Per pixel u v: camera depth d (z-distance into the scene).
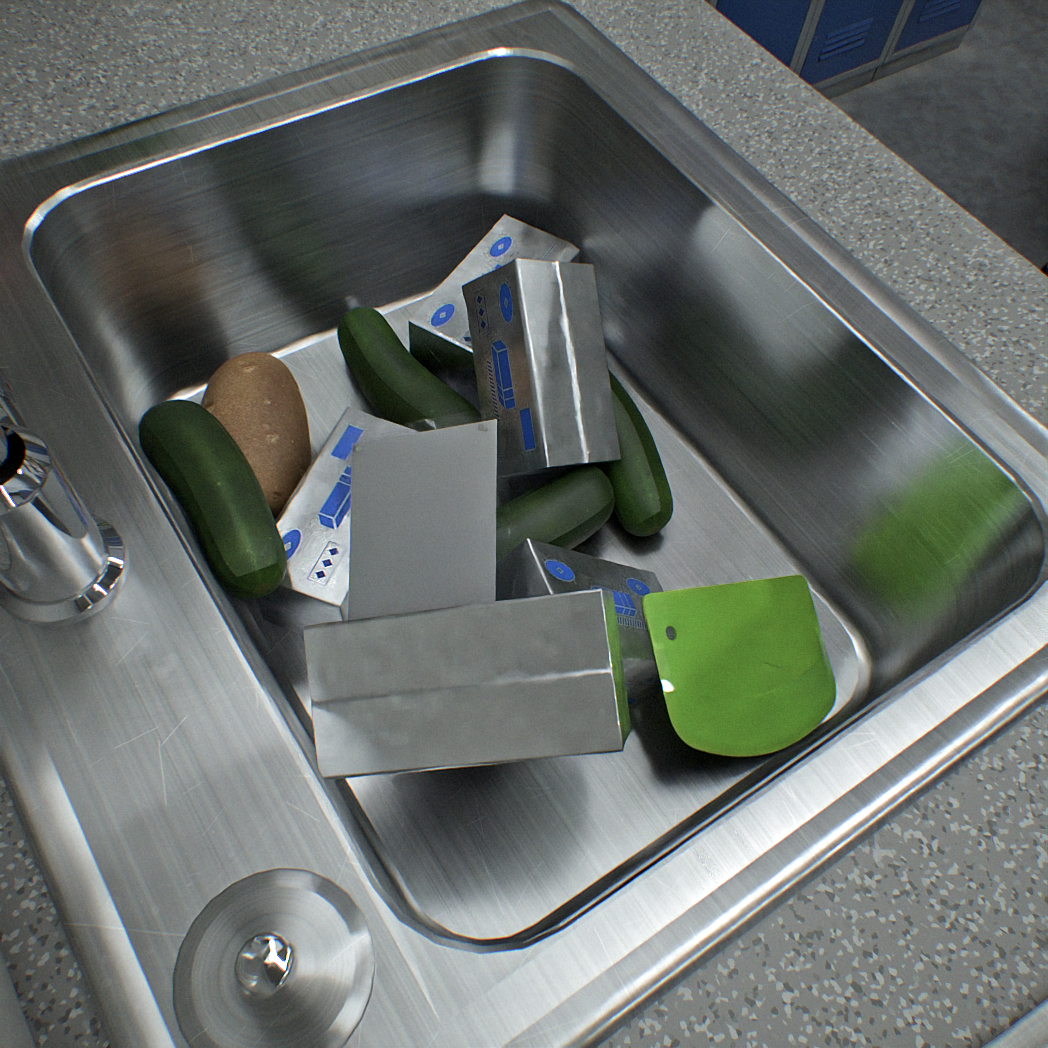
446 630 0.389
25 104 0.557
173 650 0.385
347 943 0.326
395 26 0.622
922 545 0.529
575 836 0.526
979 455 0.472
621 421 0.624
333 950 0.324
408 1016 0.322
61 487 0.348
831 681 0.580
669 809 0.538
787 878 0.353
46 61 0.579
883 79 2.189
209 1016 0.312
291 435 0.591
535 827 0.527
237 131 0.555
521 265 0.569
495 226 0.689
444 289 0.653
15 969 0.324
